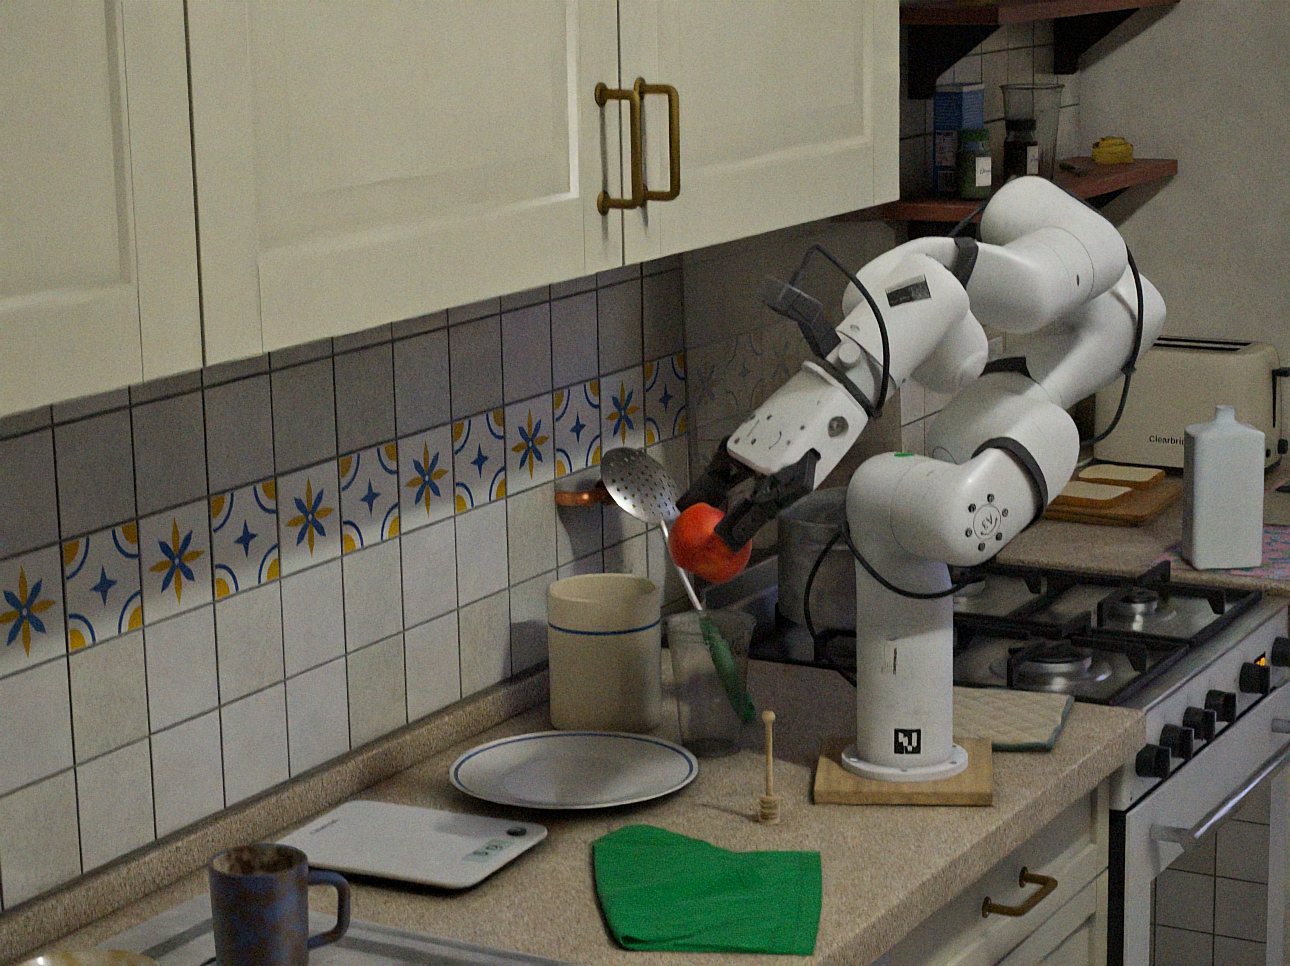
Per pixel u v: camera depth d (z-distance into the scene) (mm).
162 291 1929
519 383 2961
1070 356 2744
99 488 2380
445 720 2871
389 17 2140
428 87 2194
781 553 3256
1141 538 3762
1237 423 3561
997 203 2665
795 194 2774
